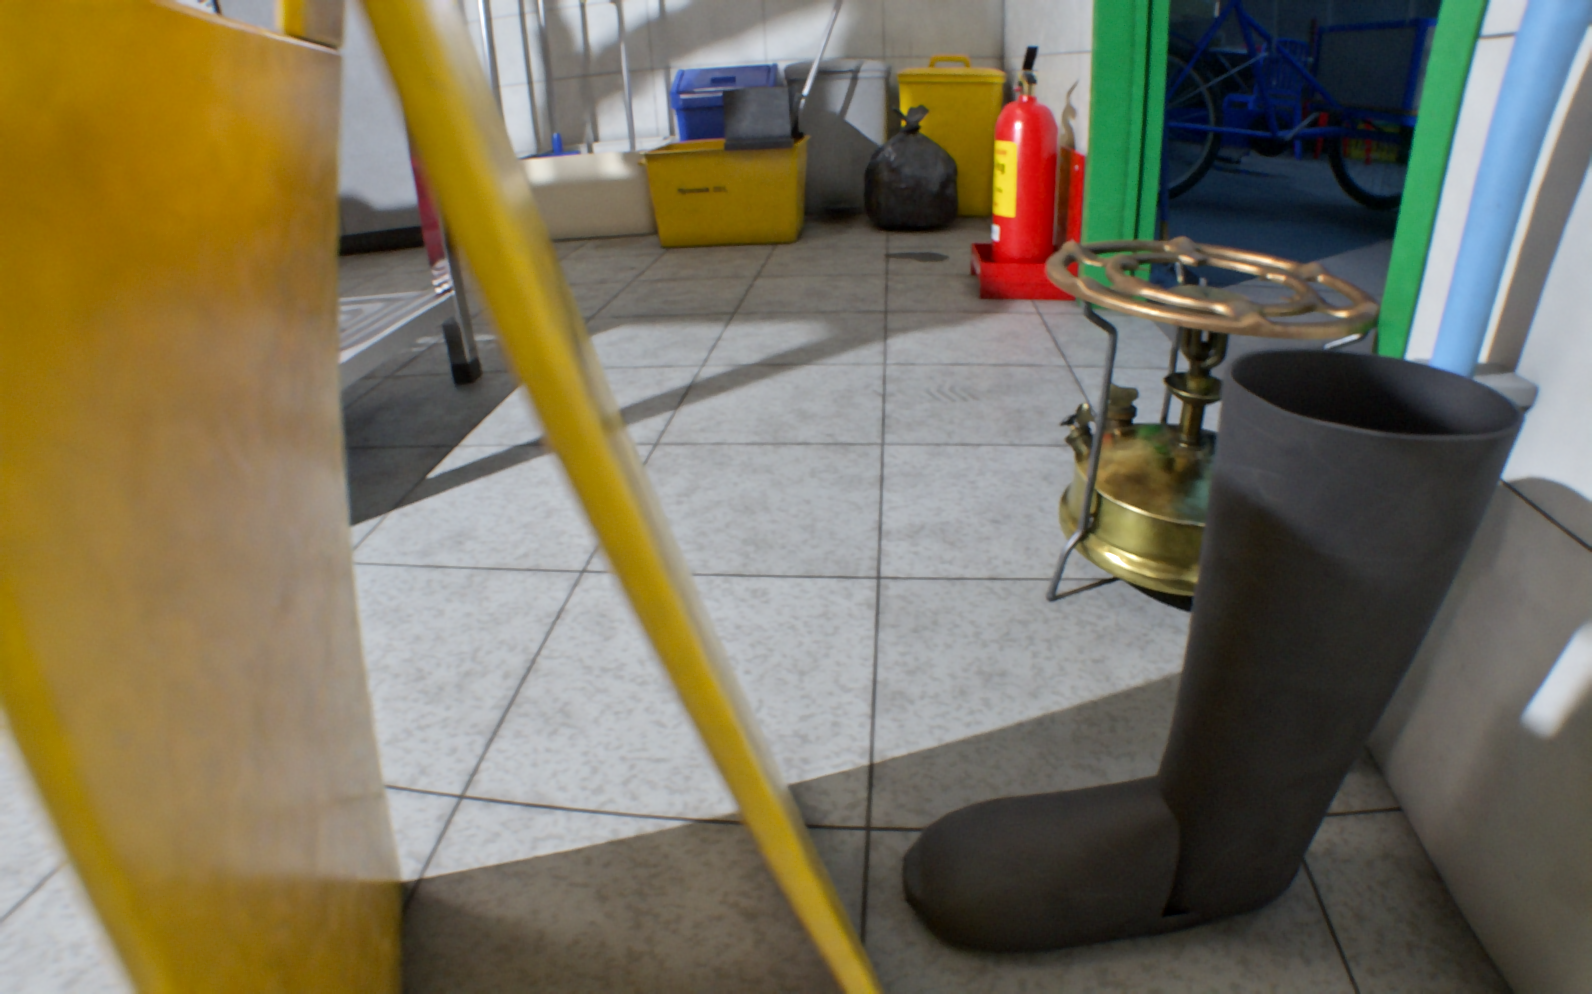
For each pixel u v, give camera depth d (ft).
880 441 3.475
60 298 0.331
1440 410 1.088
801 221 7.529
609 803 1.830
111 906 0.378
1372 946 1.349
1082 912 1.378
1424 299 1.587
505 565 2.737
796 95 6.579
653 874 1.654
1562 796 1.158
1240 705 1.159
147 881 0.407
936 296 5.442
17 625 0.302
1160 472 2.246
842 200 8.274
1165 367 4.180
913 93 7.498
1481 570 1.407
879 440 3.484
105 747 0.372
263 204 0.661
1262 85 8.066
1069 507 2.492
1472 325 1.222
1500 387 1.247
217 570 0.577
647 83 8.631
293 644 0.826
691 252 7.001
